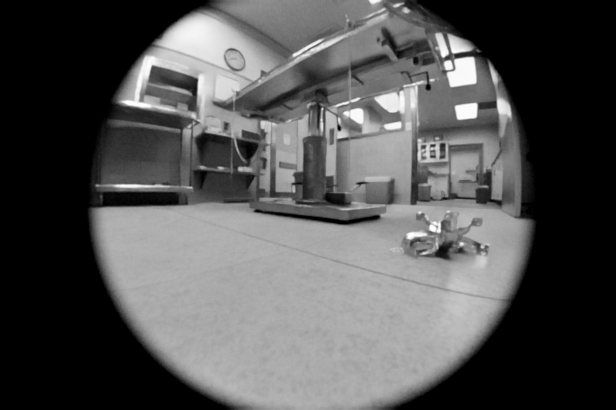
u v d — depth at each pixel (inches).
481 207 95.00
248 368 5.54
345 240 23.20
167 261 14.25
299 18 101.01
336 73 42.32
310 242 21.92
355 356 6.20
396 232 28.56
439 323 7.73
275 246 20.01
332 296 10.42
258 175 108.03
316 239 23.39
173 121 72.15
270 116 64.77
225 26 94.21
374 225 34.73
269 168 186.95
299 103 54.77
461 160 386.85
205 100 91.45
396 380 5.06
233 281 11.80
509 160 56.18
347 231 28.74
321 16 99.26
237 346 6.48
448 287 11.05
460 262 15.30
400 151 108.22
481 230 29.68
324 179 49.22
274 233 26.29
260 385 4.93
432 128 280.58
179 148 84.33
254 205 52.44
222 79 94.01
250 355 6.11
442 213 59.40
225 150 101.33
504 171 69.54
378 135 116.45
